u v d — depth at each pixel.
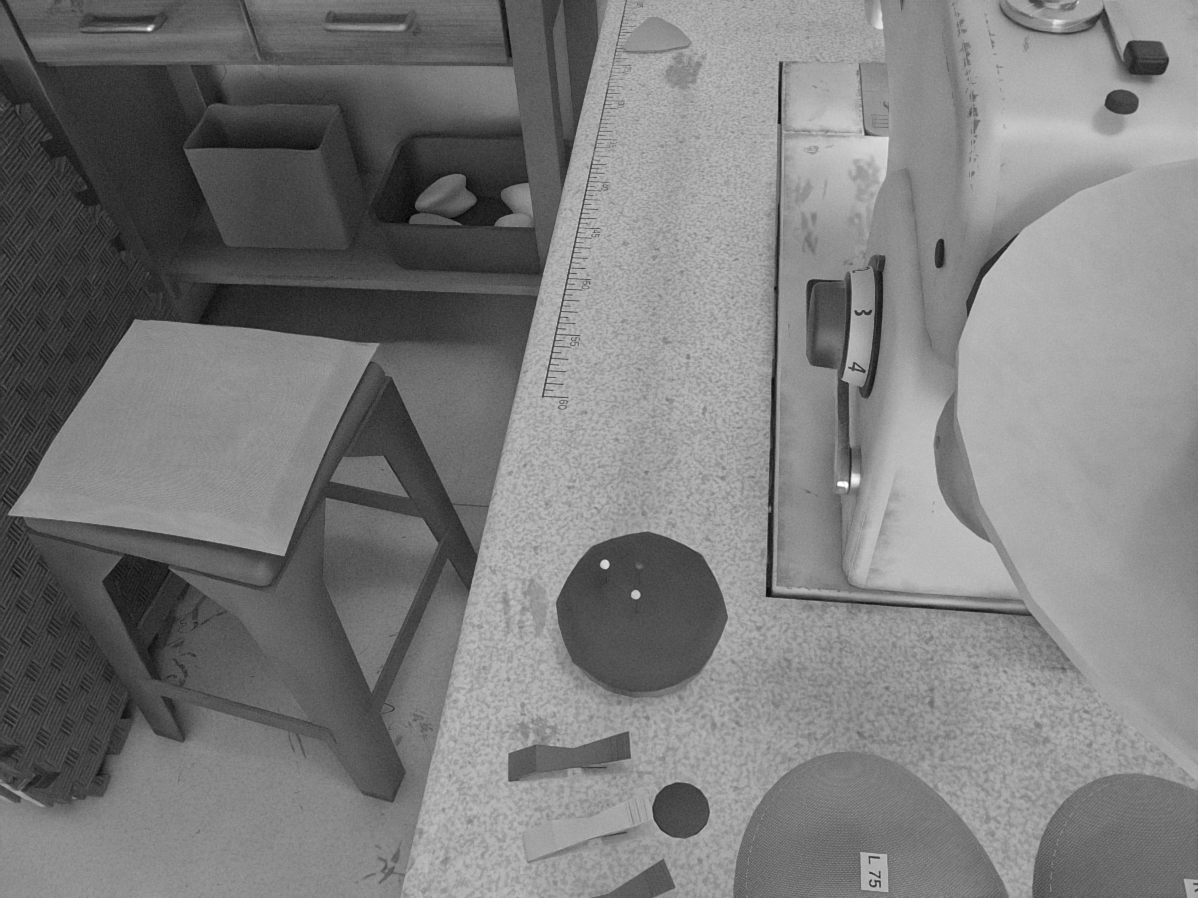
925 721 0.458
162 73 1.598
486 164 1.606
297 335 1.031
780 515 0.529
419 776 1.241
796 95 0.764
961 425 0.145
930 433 0.400
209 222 1.648
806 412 0.571
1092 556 0.137
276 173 1.482
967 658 0.476
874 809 0.404
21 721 1.125
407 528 1.472
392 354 1.691
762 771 0.448
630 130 0.751
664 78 0.792
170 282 1.667
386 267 1.554
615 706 0.471
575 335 0.622
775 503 0.535
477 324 1.725
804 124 0.741
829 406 0.573
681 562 0.472
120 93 1.492
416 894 0.423
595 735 0.463
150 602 1.346
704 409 0.580
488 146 1.584
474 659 0.490
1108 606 0.131
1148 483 0.149
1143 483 0.149
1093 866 0.394
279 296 1.796
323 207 1.518
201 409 0.976
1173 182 0.178
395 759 1.214
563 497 0.547
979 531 0.327
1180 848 0.385
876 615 0.493
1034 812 0.430
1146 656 0.125
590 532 0.532
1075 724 0.453
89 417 0.972
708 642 0.459
